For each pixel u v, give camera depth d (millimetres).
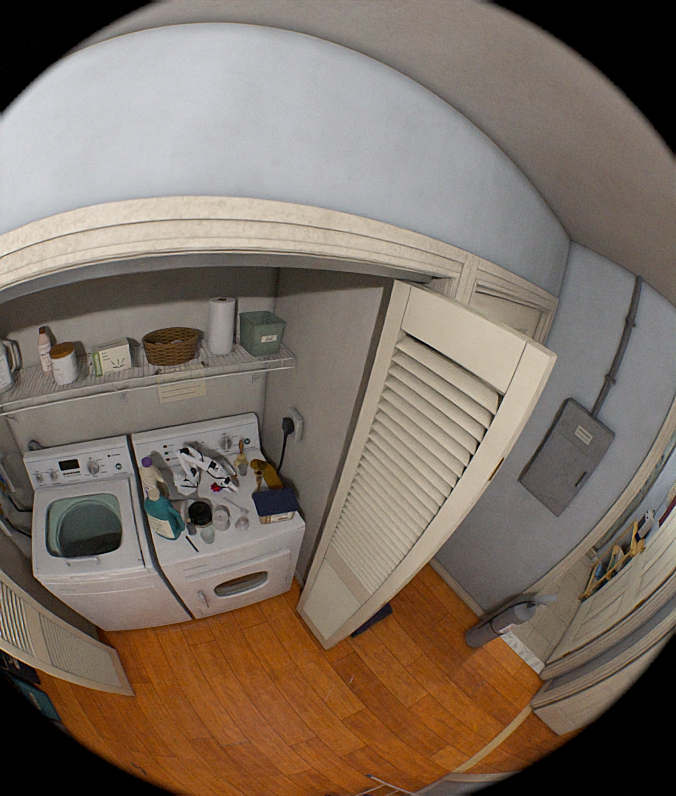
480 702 877
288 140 294
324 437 1251
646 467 681
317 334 1182
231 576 1171
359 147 342
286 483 1695
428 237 483
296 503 1257
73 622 783
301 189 348
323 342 1154
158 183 250
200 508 1133
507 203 566
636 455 756
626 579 896
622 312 773
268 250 378
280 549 1299
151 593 1006
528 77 107
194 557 1019
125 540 963
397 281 614
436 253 514
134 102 151
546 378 414
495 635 1219
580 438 1011
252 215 324
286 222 352
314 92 254
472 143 413
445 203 478
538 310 1064
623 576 988
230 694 976
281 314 1430
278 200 343
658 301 546
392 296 635
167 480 1319
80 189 191
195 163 258
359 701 1044
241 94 218
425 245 490
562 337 1116
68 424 1144
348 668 1279
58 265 218
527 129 280
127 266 319
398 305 626
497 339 449
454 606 1715
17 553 590
